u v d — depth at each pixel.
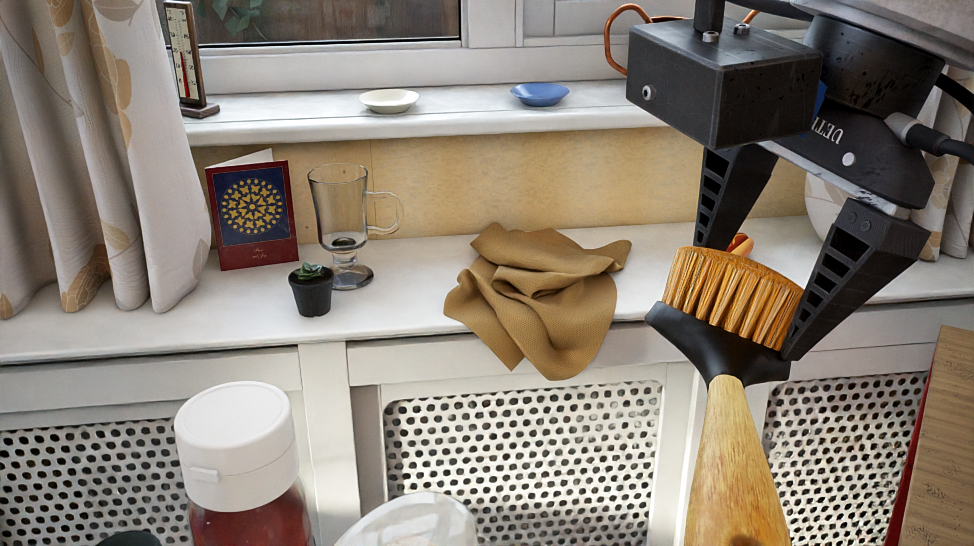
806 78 0.319
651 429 1.218
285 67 1.279
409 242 1.258
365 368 1.077
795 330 0.373
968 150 0.320
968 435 0.839
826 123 0.363
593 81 1.348
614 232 1.287
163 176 1.016
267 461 0.402
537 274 1.086
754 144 0.411
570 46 1.321
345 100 1.256
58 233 1.035
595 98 1.260
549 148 1.244
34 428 1.088
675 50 0.327
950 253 1.204
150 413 1.087
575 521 1.464
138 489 1.327
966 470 0.793
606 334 1.101
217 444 0.391
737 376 0.349
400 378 1.090
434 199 1.256
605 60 1.337
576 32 1.332
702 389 1.160
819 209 1.201
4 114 1.042
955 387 0.912
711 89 0.310
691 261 0.387
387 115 1.193
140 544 0.365
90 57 0.975
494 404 1.164
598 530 1.289
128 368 1.034
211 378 1.055
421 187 1.245
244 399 0.423
